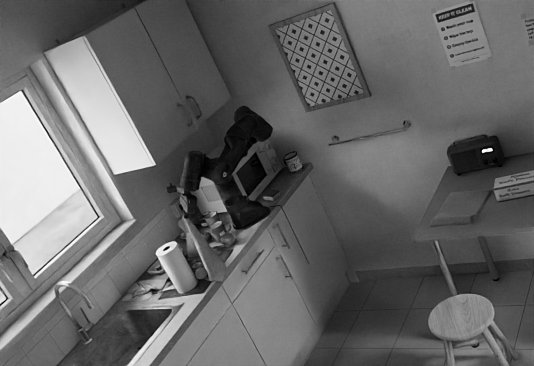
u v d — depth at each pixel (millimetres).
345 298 4290
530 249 3691
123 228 3613
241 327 3382
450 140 3556
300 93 3804
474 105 3389
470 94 3367
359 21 3429
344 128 3823
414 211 3911
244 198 3619
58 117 3489
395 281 4218
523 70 3182
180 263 3195
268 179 4000
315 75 3702
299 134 3992
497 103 3328
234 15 3753
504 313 3535
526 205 2984
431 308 3831
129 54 3365
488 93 3322
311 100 3803
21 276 3192
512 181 3072
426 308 3850
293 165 3973
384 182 3897
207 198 3912
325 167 4036
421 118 3565
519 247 3716
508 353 3275
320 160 4025
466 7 3142
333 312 4210
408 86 3499
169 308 3181
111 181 3590
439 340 3568
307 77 3733
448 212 3205
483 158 3381
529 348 3245
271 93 3925
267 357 3516
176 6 3700
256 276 3536
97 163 3562
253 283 3508
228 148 3504
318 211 4115
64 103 3426
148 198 3784
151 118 3426
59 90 3396
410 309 3905
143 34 3464
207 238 3620
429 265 4075
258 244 3588
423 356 3512
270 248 3669
